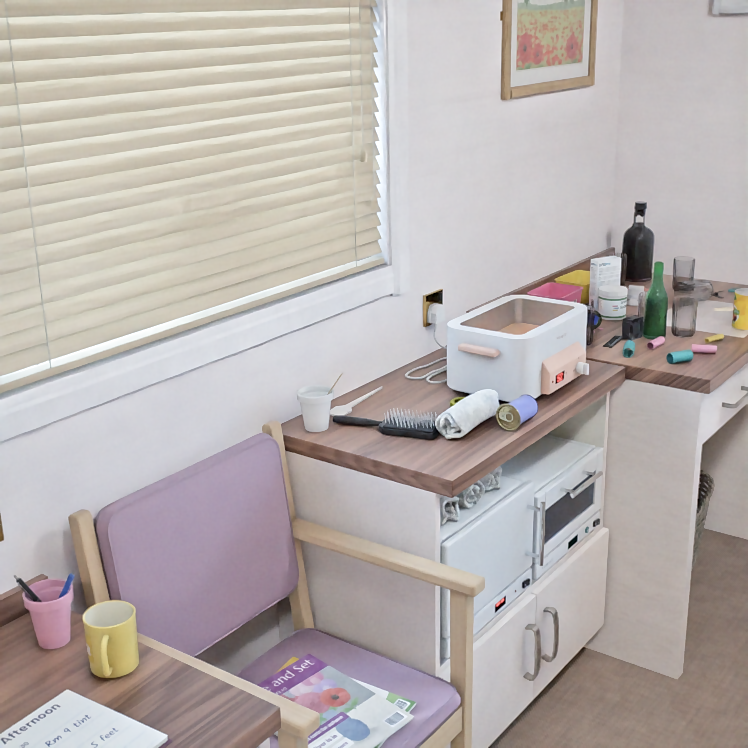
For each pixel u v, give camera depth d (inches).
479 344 97.22
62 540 76.91
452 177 110.32
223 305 87.95
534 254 127.98
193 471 81.64
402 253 104.56
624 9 135.65
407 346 109.07
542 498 99.55
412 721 79.93
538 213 126.96
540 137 124.06
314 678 83.64
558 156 128.53
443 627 89.00
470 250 115.80
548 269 131.66
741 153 132.00
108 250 76.89
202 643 82.71
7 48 67.32
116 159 75.85
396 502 86.61
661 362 107.93
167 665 68.30
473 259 116.65
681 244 139.69
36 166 70.80
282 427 93.69
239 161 85.63
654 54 134.97
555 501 102.07
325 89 93.17
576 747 104.24
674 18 132.30
